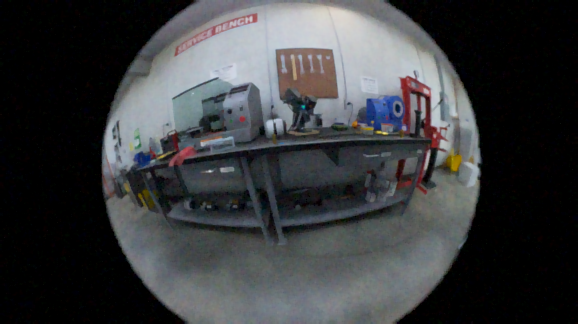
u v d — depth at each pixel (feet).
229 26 2.434
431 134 3.563
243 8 2.020
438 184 3.921
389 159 2.346
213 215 3.601
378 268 1.939
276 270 2.455
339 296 1.579
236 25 2.465
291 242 3.307
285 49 3.094
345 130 3.224
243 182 4.964
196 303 1.058
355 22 2.420
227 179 4.892
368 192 3.552
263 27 2.674
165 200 3.602
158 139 3.649
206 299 1.300
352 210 3.410
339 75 3.550
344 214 3.321
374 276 1.776
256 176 4.880
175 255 2.247
